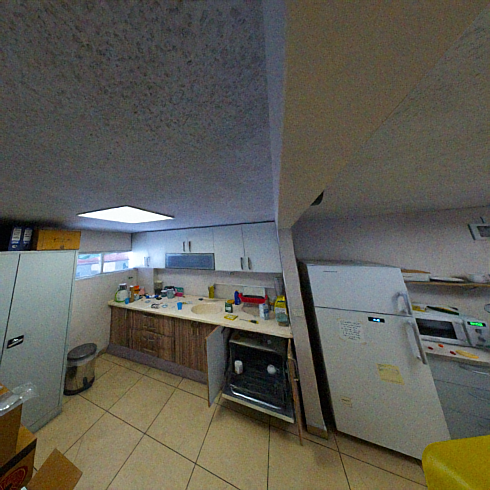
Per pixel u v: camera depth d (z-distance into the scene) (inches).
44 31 8.67
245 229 86.32
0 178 25.90
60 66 10.34
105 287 97.19
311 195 19.87
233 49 9.71
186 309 83.35
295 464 42.91
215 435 50.00
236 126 16.04
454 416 42.62
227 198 40.74
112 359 85.58
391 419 44.45
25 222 63.73
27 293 54.86
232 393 55.69
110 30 8.70
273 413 49.13
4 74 10.71
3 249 56.11
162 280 115.19
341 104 6.82
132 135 16.89
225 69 10.81
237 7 8.00
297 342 55.08
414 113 15.06
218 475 41.28
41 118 14.37
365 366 48.18
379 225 72.25
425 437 41.65
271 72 8.38
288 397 53.65
